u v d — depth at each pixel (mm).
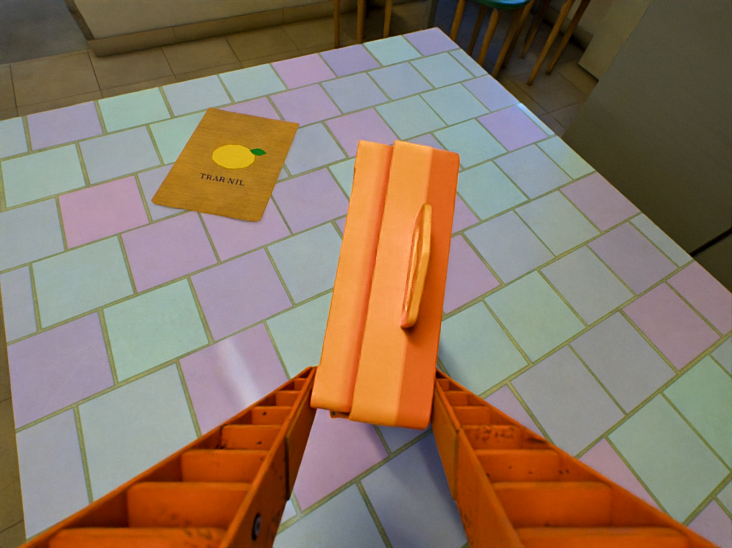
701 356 396
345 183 475
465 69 635
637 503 69
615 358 386
